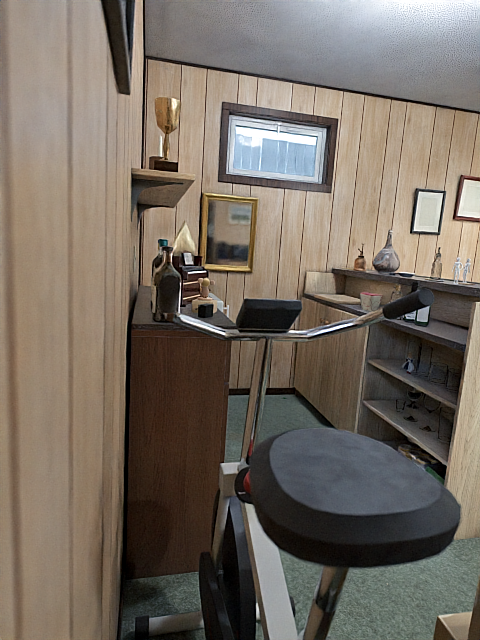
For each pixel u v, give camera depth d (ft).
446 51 8.048
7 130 0.531
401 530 1.342
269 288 10.670
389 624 4.394
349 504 1.399
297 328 11.038
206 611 3.262
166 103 4.360
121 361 3.380
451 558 5.436
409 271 11.487
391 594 4.789
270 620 2.361
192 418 4.580
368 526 1.329
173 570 4.858
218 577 4.113
